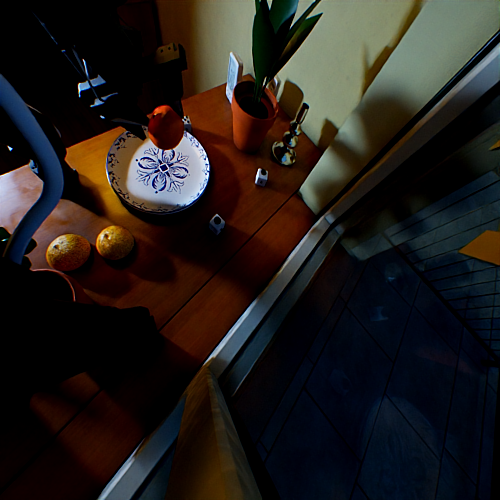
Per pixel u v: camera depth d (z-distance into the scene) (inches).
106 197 18.44
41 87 64.70
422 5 16.46
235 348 14.72
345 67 22.41
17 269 3.13
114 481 10.84
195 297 17.46
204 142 24.05
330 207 22.31
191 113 25.17
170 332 15.99
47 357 3.64
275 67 19.35
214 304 17.69
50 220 16.49
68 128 62.18
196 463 4.21
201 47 36.60
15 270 3.09
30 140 3.35
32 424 12.23
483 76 9.63
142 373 14.58
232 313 17.83
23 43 68.86
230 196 22.28
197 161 22.21
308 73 25.55
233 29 30.04
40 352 3.49
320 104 26.45
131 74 9.18
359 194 17.36
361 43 20.39
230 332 15.61
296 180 26.04
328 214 21.03
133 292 16.28
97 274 16.04
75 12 6.68
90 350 6.13
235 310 18.00
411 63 12.37
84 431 12.73
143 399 14.07
